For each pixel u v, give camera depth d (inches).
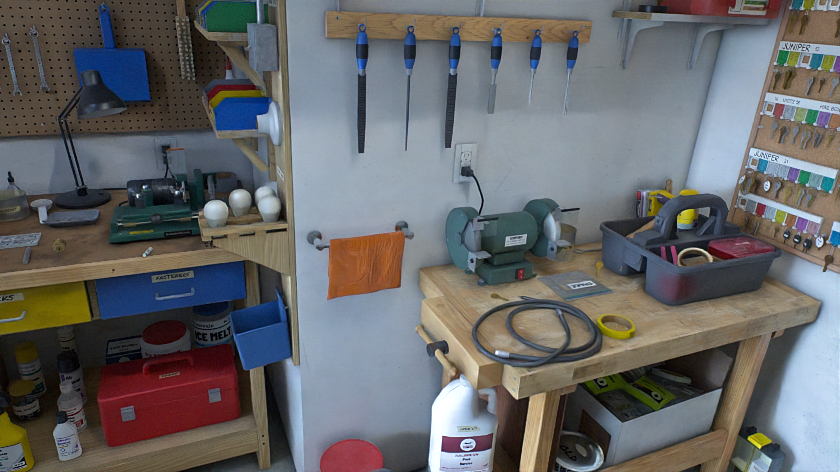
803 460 69.00
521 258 65.22
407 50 54.89
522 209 70.41
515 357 50.65
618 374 67.94
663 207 64.17
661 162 76.97
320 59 53.95
